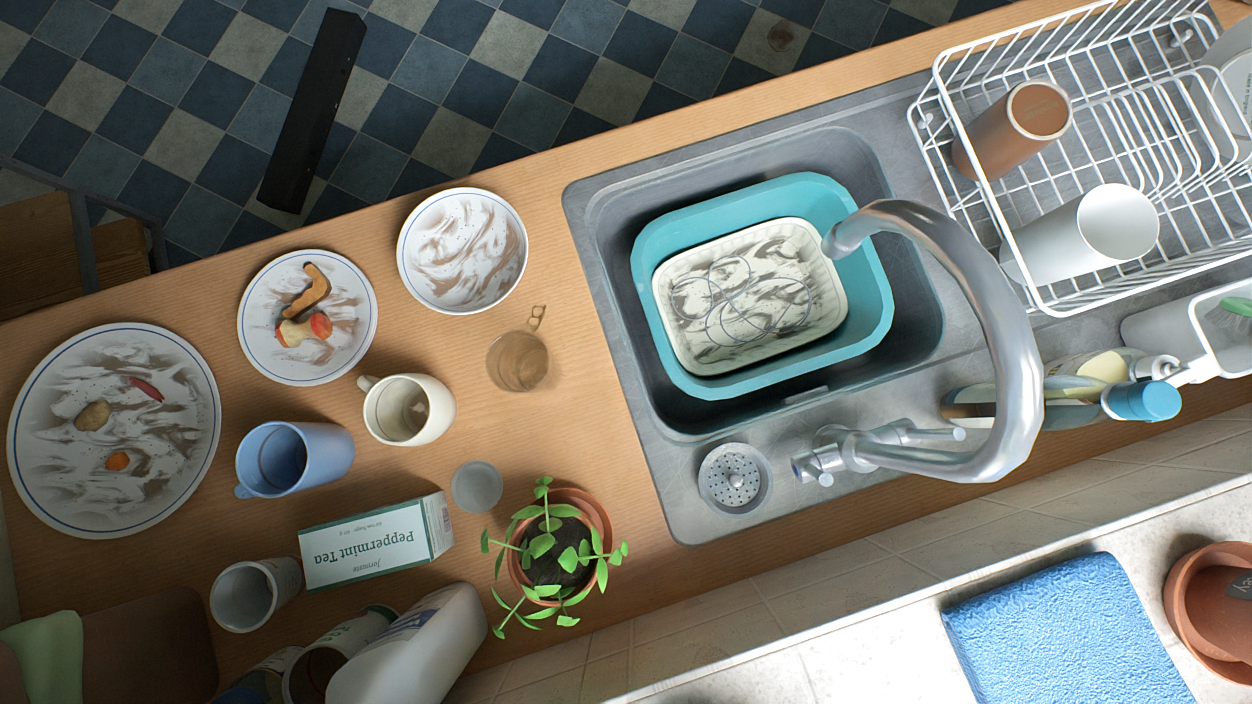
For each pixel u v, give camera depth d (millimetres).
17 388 650
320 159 1661
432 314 657
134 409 639
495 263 658
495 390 643
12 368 654
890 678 441
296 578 588
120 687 491
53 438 633
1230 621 402
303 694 517
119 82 1705
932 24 1702
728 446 603
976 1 1712
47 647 434
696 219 724
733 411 768
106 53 1720
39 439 627
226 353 653
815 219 777
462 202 633
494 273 656
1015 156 591
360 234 673
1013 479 622
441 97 1685
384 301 660
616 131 689
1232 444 530
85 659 470
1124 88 695
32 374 629
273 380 648
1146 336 606
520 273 601
